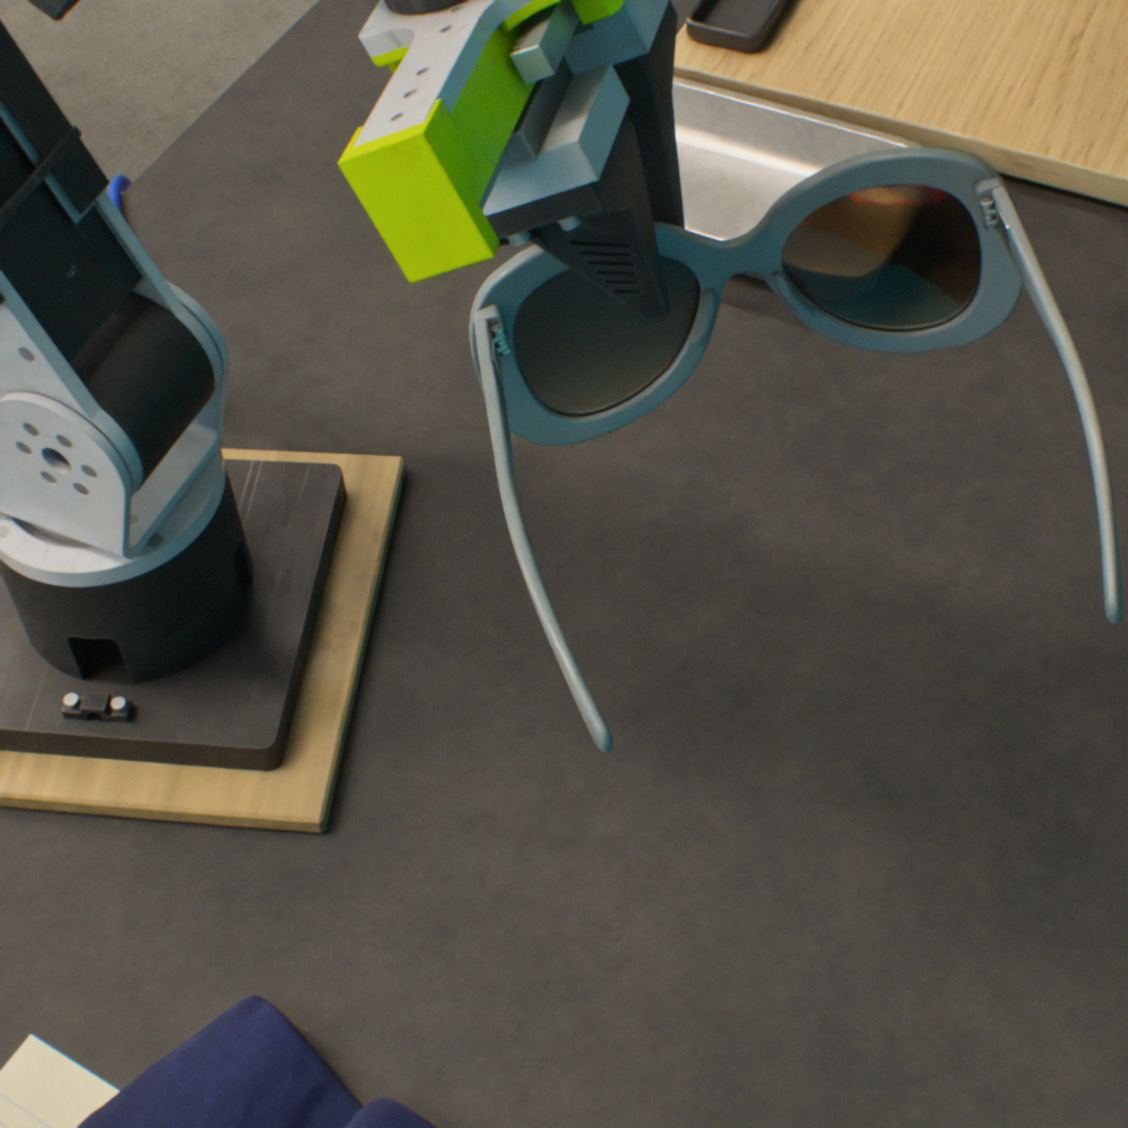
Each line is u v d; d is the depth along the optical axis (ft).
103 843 2.539
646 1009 2.355
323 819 2.512
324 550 2.724
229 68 8.381
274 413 2.989
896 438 2.888
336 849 2.516
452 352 3.046
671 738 2.591
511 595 2.751
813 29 3.379
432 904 2.460
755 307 3.069
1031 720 2.575
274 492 2.782
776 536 2.788
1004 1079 2.271
